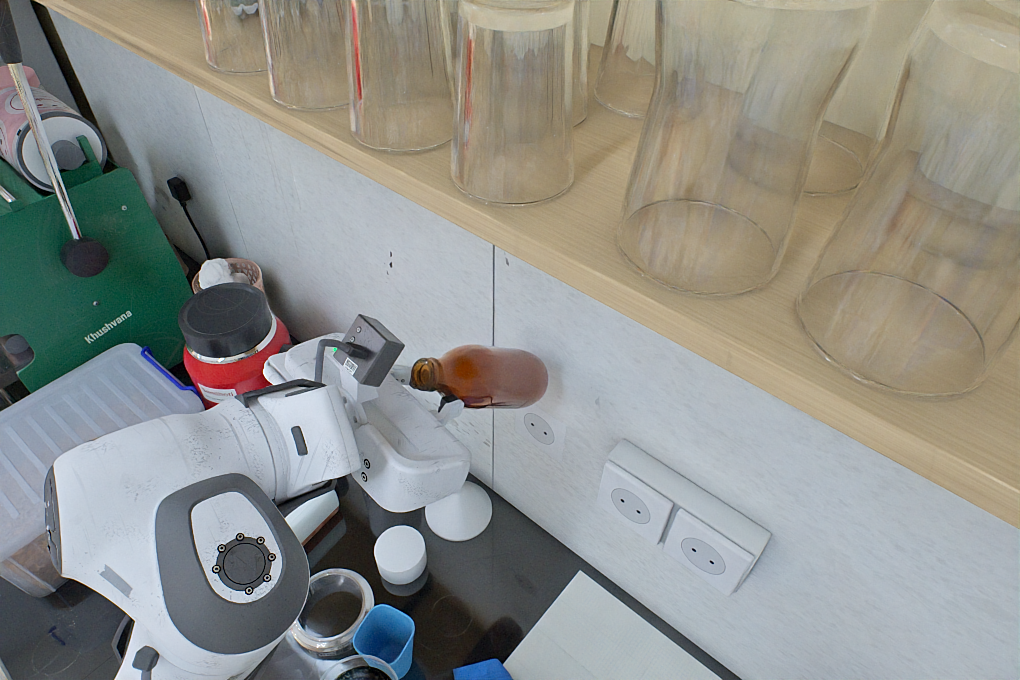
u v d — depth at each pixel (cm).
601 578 92.2
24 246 88.5
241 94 41.6
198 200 120.4
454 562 93.4
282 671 82.1
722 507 65.3
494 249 69.1
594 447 76.4
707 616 80.2
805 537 60.8
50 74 125.5
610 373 67.0
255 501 40.6
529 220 31.5
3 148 89.2
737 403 57.3
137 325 108.0
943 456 22.2
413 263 81.1
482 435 94.4
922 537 51.7
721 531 63.5
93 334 102.5
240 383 92.5
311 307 111.5
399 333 94.3
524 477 92.7
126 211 97.4
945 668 57.7
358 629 76.6
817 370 24.8
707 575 67.6
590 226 31.3
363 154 36.0
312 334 118.3
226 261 111.0
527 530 97.4
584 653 84.7
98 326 102.6
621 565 87.8
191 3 53.4
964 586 51.4
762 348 25.6
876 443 23.8
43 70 124.3
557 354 71.3
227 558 38.0
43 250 90.7
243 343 90.3
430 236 75.3
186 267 139.3
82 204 91.9
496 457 95.2
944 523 49.5
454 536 95.5
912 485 49.6
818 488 56.4
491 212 32.0
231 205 110.8
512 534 96.9
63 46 128.5
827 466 54.3
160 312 110.3
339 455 43.8
